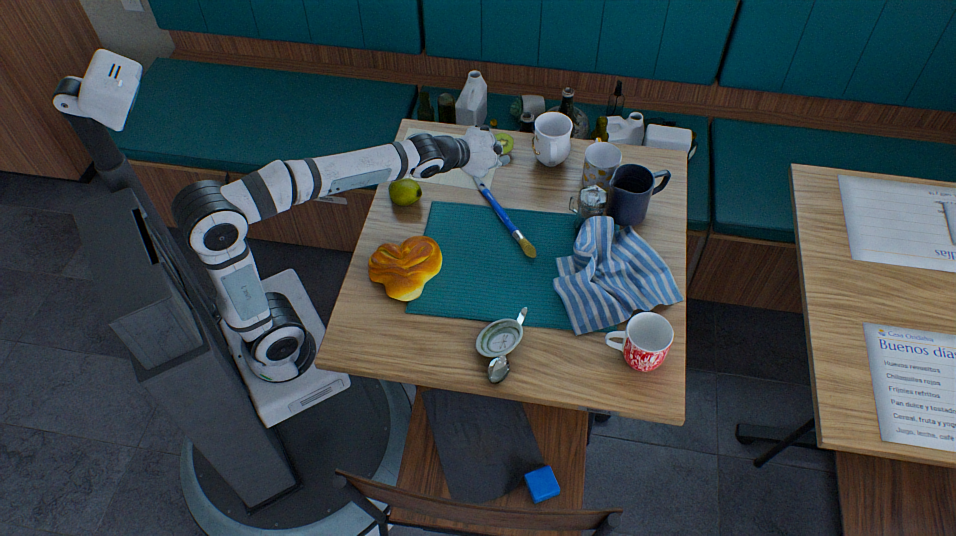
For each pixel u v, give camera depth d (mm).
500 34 2148
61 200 2612
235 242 1165
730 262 2071
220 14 2269
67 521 1908
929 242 1509
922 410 1277
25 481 1975
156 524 1902
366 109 2199
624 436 2043
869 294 1431
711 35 2030
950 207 1564
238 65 2418
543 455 1547
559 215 1559
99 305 2330
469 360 1348
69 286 2377
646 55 2116
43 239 2501
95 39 2519
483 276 1463
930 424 1261
